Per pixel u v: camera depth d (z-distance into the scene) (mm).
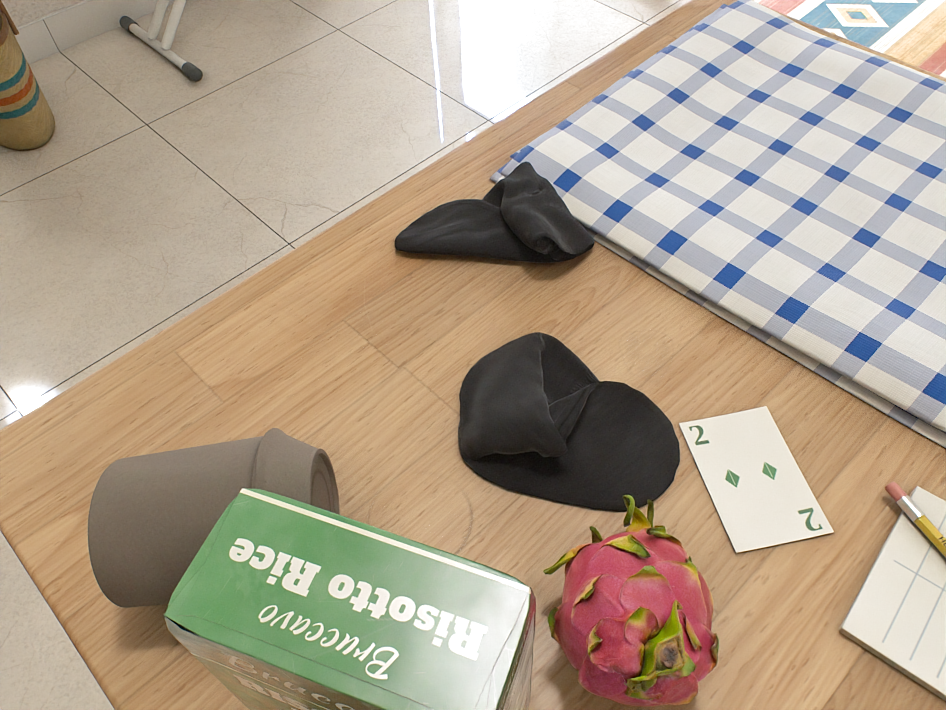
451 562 260
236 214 1746
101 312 1580
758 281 544
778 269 550
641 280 571
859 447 480
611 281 571
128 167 1857
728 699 395
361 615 250
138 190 1806
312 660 242
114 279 1635
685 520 455
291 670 241
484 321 552
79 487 481
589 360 528
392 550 263
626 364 525
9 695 1136
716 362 523
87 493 479
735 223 584
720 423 493
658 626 331
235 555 264
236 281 1620
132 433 504
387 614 250
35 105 1846
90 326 1558
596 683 339
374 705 234
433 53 2114
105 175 1842
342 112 1965
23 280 1641
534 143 635
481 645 243
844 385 506
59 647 1174
